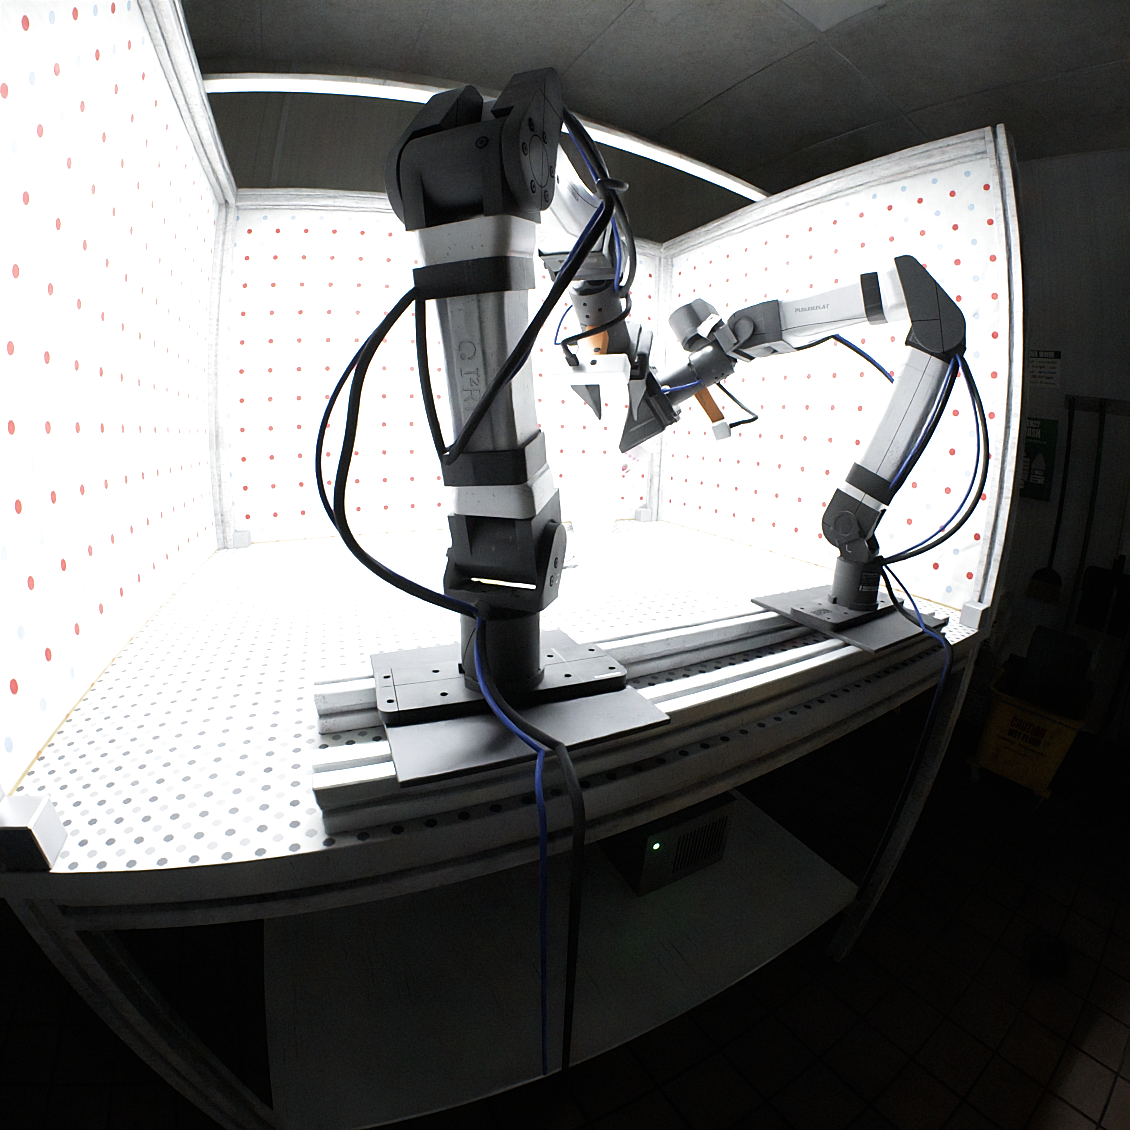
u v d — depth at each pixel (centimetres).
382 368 112.7
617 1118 61.0
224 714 39.2
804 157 189.6
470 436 31.1
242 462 103.3
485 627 34.7
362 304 106.2
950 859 118.0
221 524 101.7
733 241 111.9
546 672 40.2
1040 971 71.2
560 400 135.4
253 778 31.6
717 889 96.0
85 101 23.2
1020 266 51.7
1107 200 105.6
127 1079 45.8
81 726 32.6
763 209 96.5
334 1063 52.7
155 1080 48.6
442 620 66.1
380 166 148.4
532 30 119.5
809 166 197.1
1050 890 94.5
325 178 140.8
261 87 50.2
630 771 36.4
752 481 119.5
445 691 36.3
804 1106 58.6
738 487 124.2
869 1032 71.8
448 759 29.8
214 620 60.7
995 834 123.7
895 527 85.5
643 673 52.0
